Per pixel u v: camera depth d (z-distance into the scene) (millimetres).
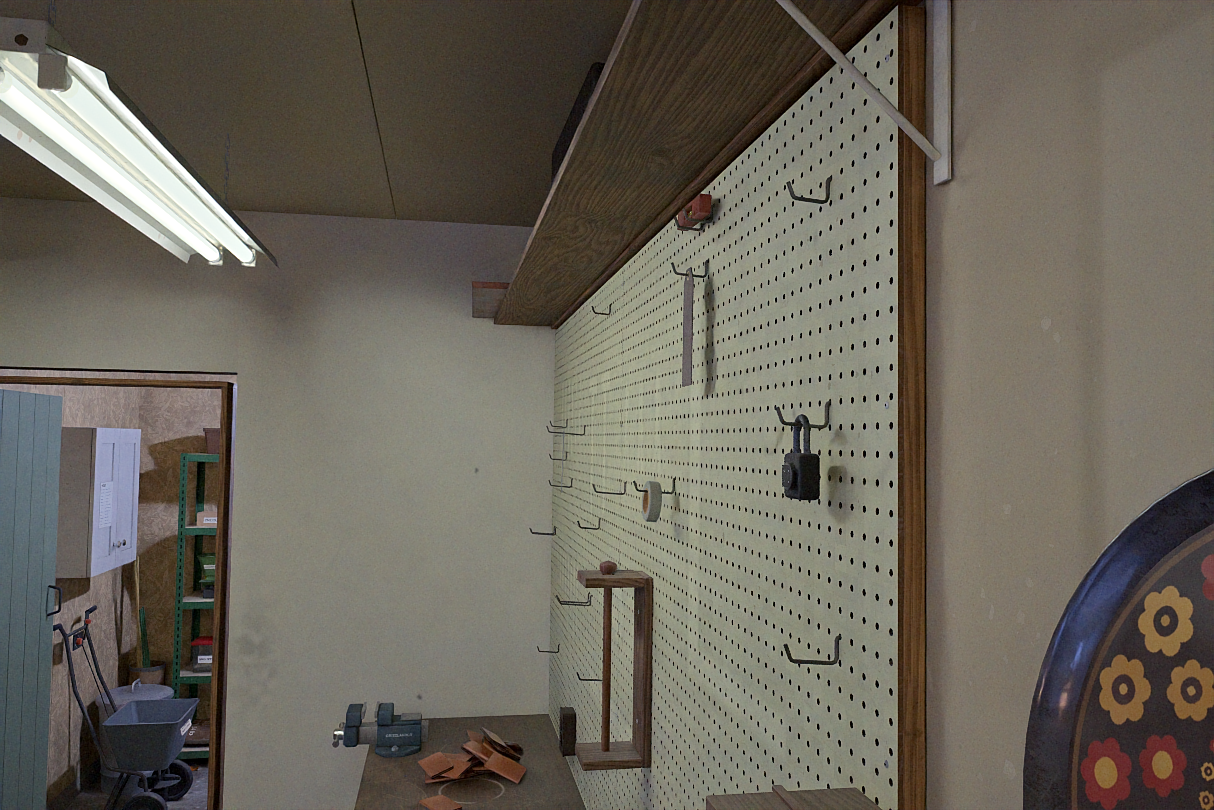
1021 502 655
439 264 3139
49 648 3786
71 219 2937
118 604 5183
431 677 3076
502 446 3150
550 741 2847
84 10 1616
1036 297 643
